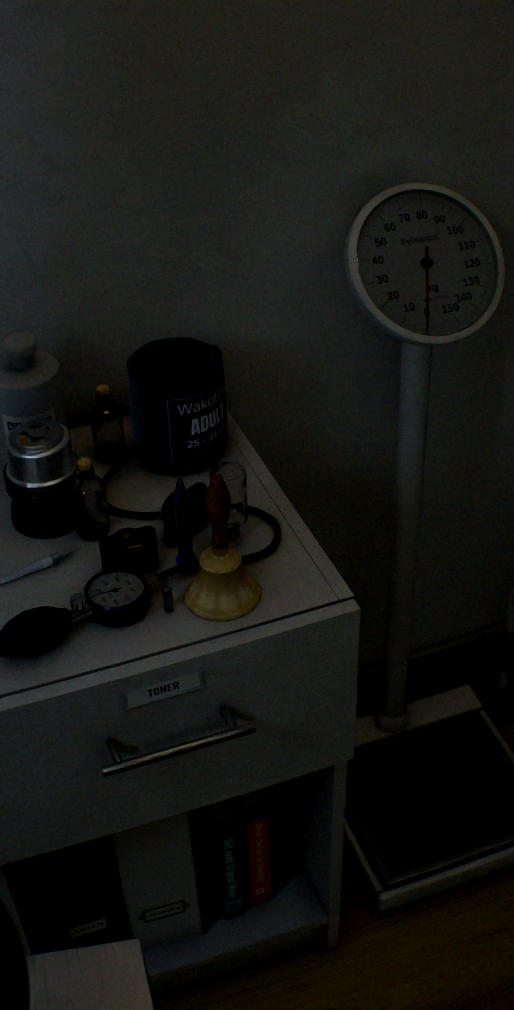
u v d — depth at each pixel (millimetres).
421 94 1456
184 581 1299
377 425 1754
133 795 1303
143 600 1241
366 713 2112
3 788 1221
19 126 1293
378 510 1856
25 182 1337
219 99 1364
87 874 1480
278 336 1597
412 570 1785
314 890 1702
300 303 1579
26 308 1433
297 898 1692
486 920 1751
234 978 1687
